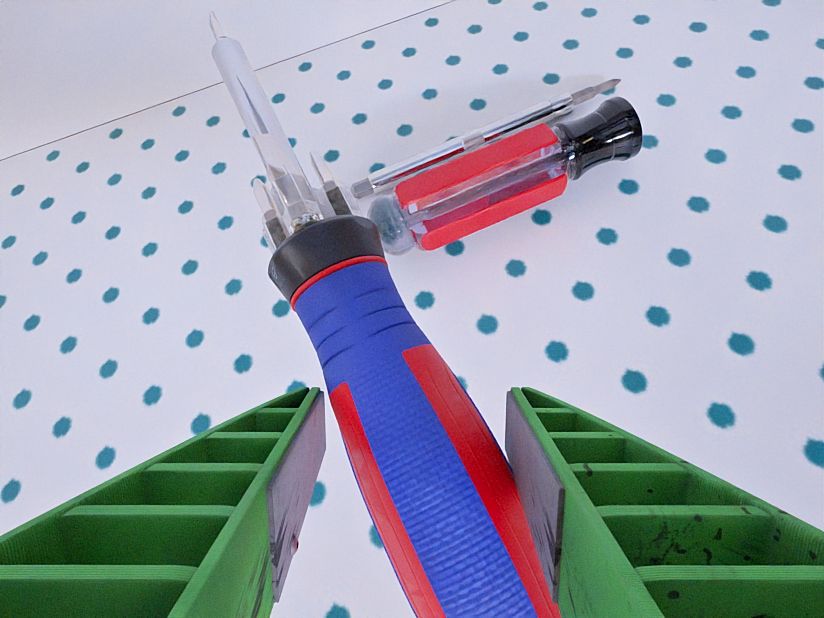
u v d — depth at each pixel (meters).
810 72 0.276
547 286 0.241
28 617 0.061
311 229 0.124
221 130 0.340
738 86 0.280
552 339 0.227
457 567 0.100
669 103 0.283
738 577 0.060
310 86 0.346
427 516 0.103
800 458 0.188
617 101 0.244
